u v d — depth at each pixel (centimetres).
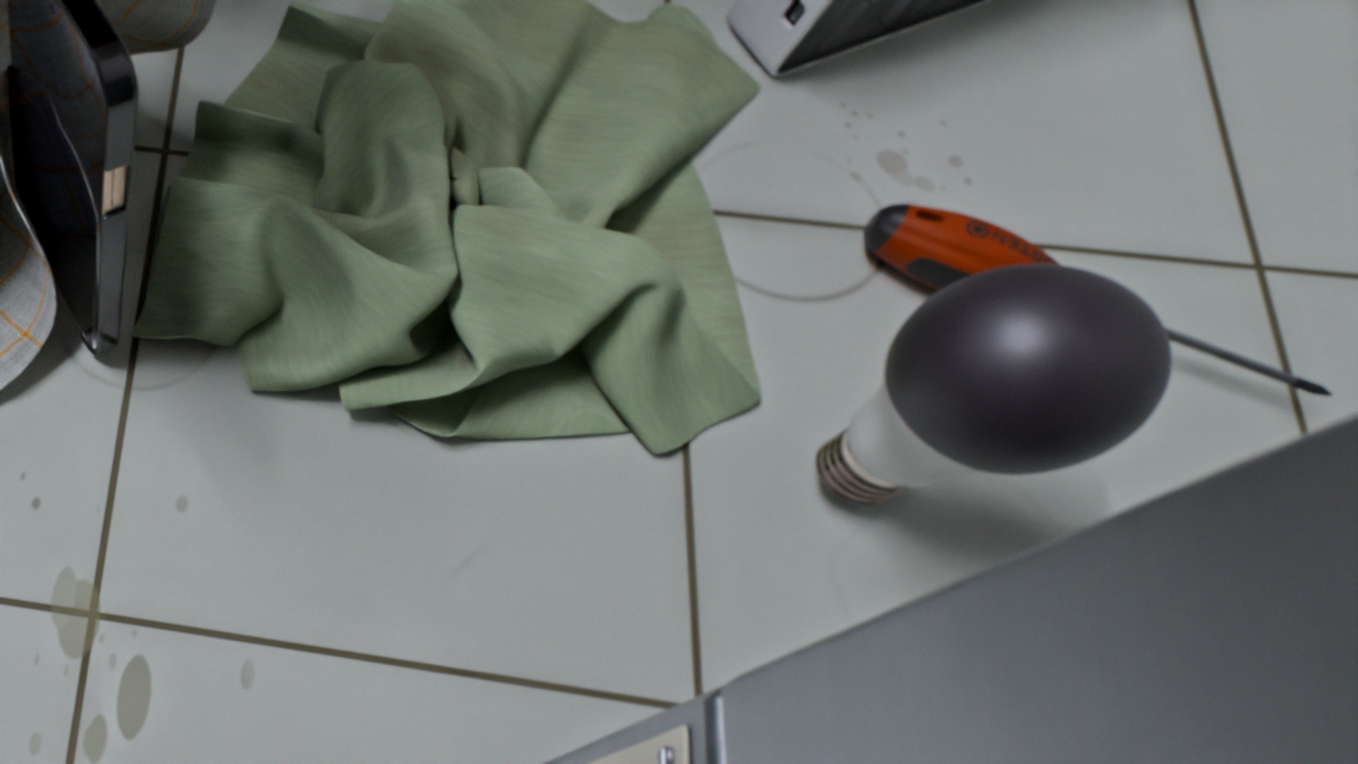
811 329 43.0
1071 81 46.9
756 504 40.4
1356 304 42.7
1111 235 44.1
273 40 49.1
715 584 39.4
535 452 41.4
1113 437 31.1
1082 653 15.1
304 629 39.2
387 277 39.5
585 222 42.9
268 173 46.2
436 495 40.9
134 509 41.1
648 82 45.9
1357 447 12.3
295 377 41.4
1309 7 47.8
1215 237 43.9
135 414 42.5
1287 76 46.6
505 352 39.5
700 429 41.4
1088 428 30.9
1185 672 13.7
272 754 37.6
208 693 38.4
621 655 38.5
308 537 40.5
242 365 42.3
